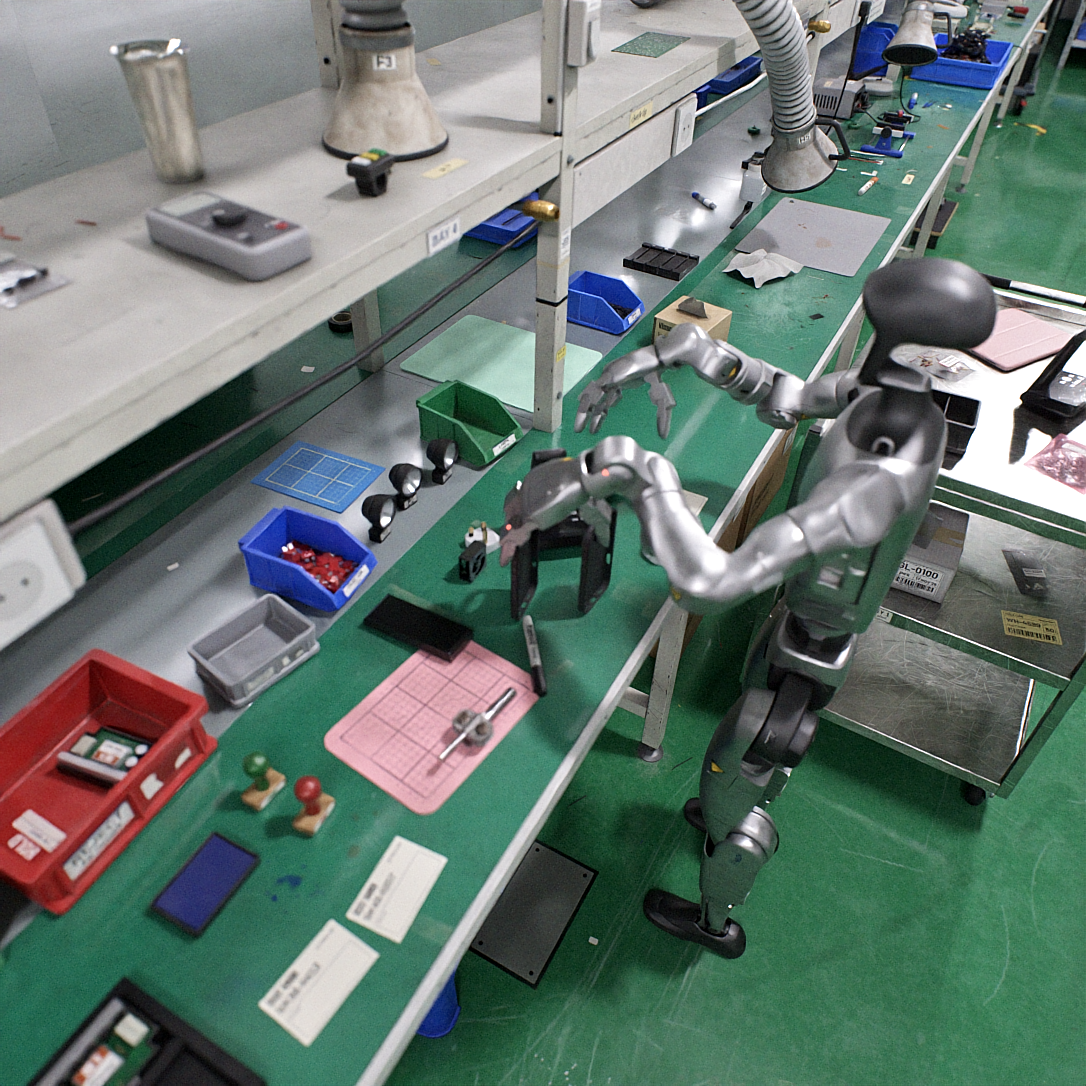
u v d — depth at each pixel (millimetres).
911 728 1882
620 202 2414
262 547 1257
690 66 1558
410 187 1071
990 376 1757
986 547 1820
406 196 1048
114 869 940
